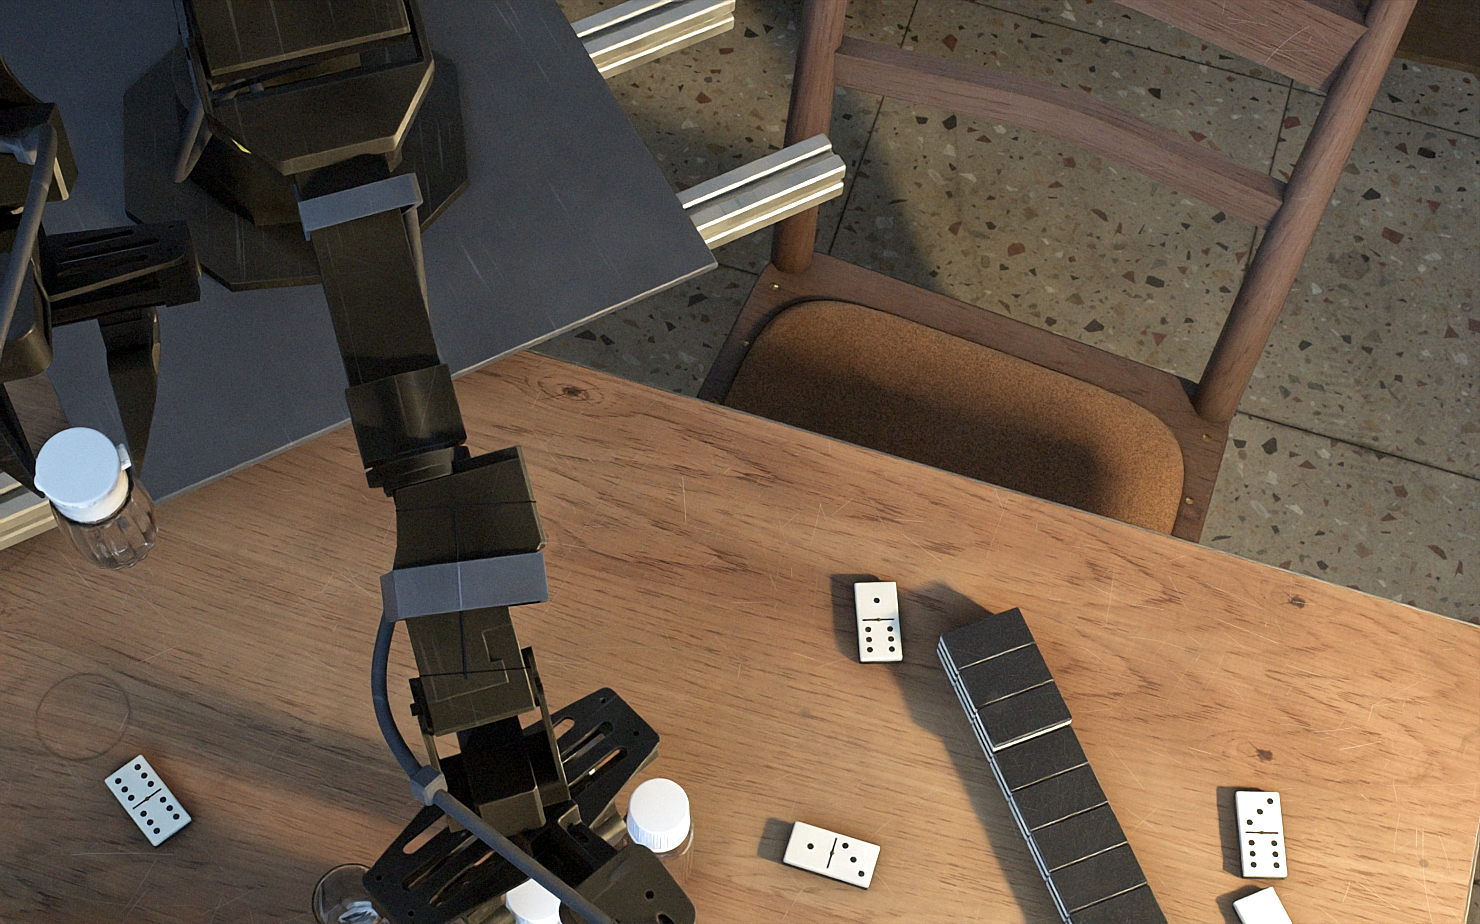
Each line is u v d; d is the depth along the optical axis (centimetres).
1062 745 131.0
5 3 149.6
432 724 101.7
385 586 104.4
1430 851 130.7
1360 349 234.3
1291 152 245.3
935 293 181.8
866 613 135.2
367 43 104.9
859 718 133.0
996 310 234.7
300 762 130.4
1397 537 224.6
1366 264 239.1
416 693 103.4
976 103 164.4
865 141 243.7
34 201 89.6
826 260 182.7
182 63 137.8
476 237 142.7
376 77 104.0
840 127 244.4
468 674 101.6
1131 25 252.3
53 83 146.8
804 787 131.0
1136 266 237.8
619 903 105.0
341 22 103.9
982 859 129.4
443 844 110.8
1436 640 136.8
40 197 89.7
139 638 133.5
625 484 139.4
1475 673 135.9
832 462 140.7
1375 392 232.0
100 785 129.3
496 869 109.9
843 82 166.0
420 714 102.8
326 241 103.5
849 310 179.6
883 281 182.0
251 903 126.6
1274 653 136.0
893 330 178.8
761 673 134.1
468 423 140.9
